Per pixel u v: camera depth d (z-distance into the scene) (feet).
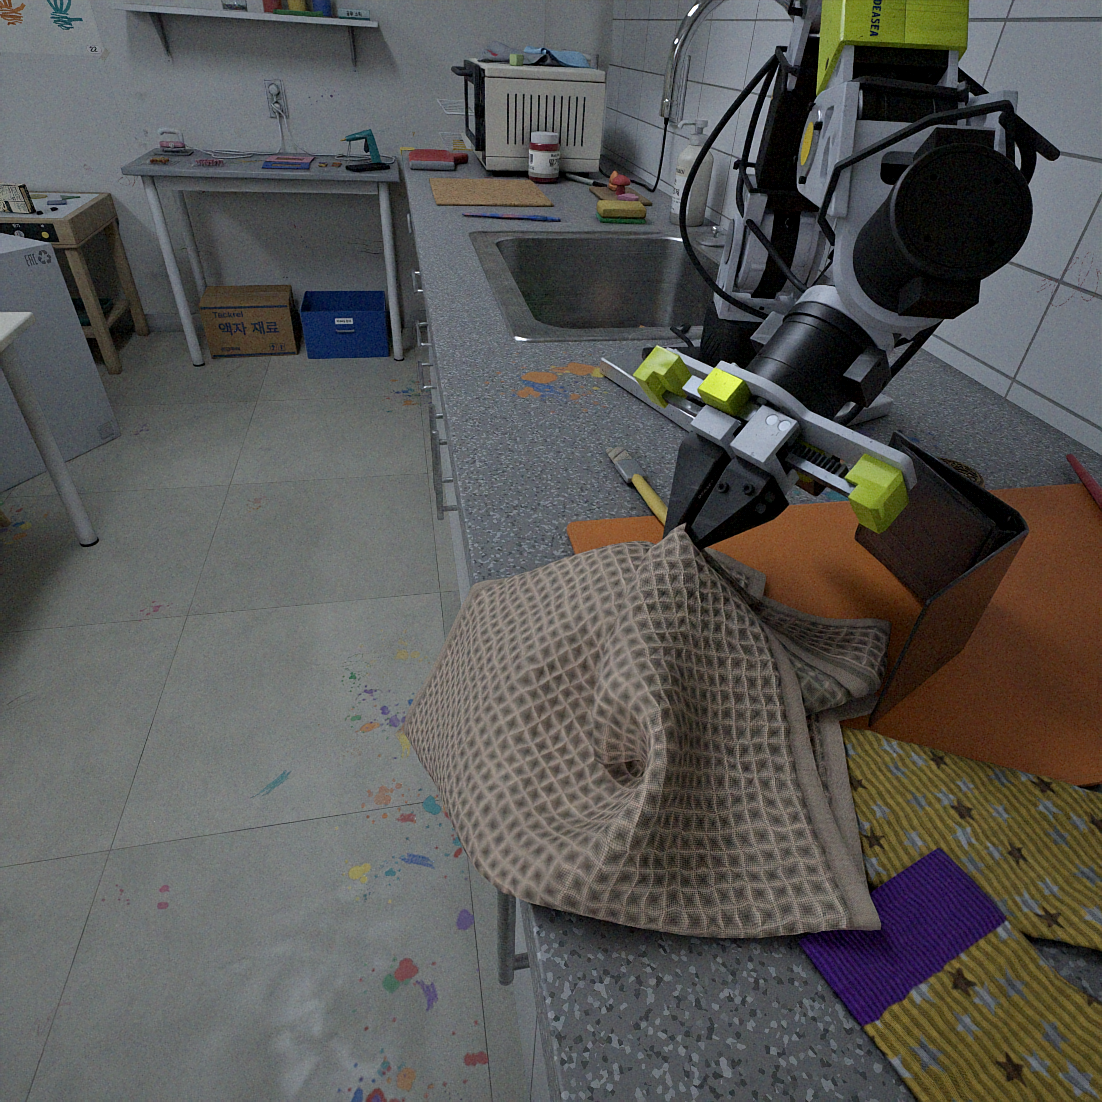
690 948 0.915
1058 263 2.212
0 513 6.131
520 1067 3.209
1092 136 2.079
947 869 0.989
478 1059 3.225
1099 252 2.083
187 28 8.311
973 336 2.560
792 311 1.218
